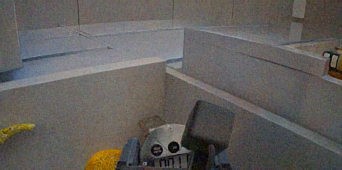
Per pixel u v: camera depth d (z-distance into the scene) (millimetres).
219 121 122
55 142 296
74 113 300
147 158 248
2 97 238
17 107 252
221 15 1688
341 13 1902
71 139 309
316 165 191
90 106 311
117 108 338
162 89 377
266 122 234
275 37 810
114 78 320
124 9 1237
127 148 234
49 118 281
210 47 317
